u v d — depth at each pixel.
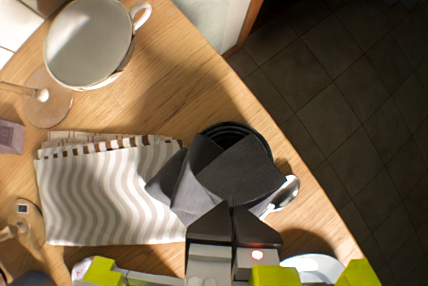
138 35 0.240
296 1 1.114
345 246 0.258
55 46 0.200
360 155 1.173
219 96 0.246
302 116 1.157
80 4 0.190
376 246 1.212
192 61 0.243
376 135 1.167
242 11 0.718
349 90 1.150
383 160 1.177
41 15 0.233
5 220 0.253
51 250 0.256
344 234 0.257
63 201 0.242
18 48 0.238
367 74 1.145
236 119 0.247
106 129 0.247
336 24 1.125
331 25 1.126
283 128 1.161
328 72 1.143
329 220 0.256
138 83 0.244
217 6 0.570
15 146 0.236
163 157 0.240
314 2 1.116
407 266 1.228
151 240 0.239
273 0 1.116
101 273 0.111
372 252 1.214
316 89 1.149
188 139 0.248
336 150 1.170
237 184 0.179
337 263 0.243
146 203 0.243
